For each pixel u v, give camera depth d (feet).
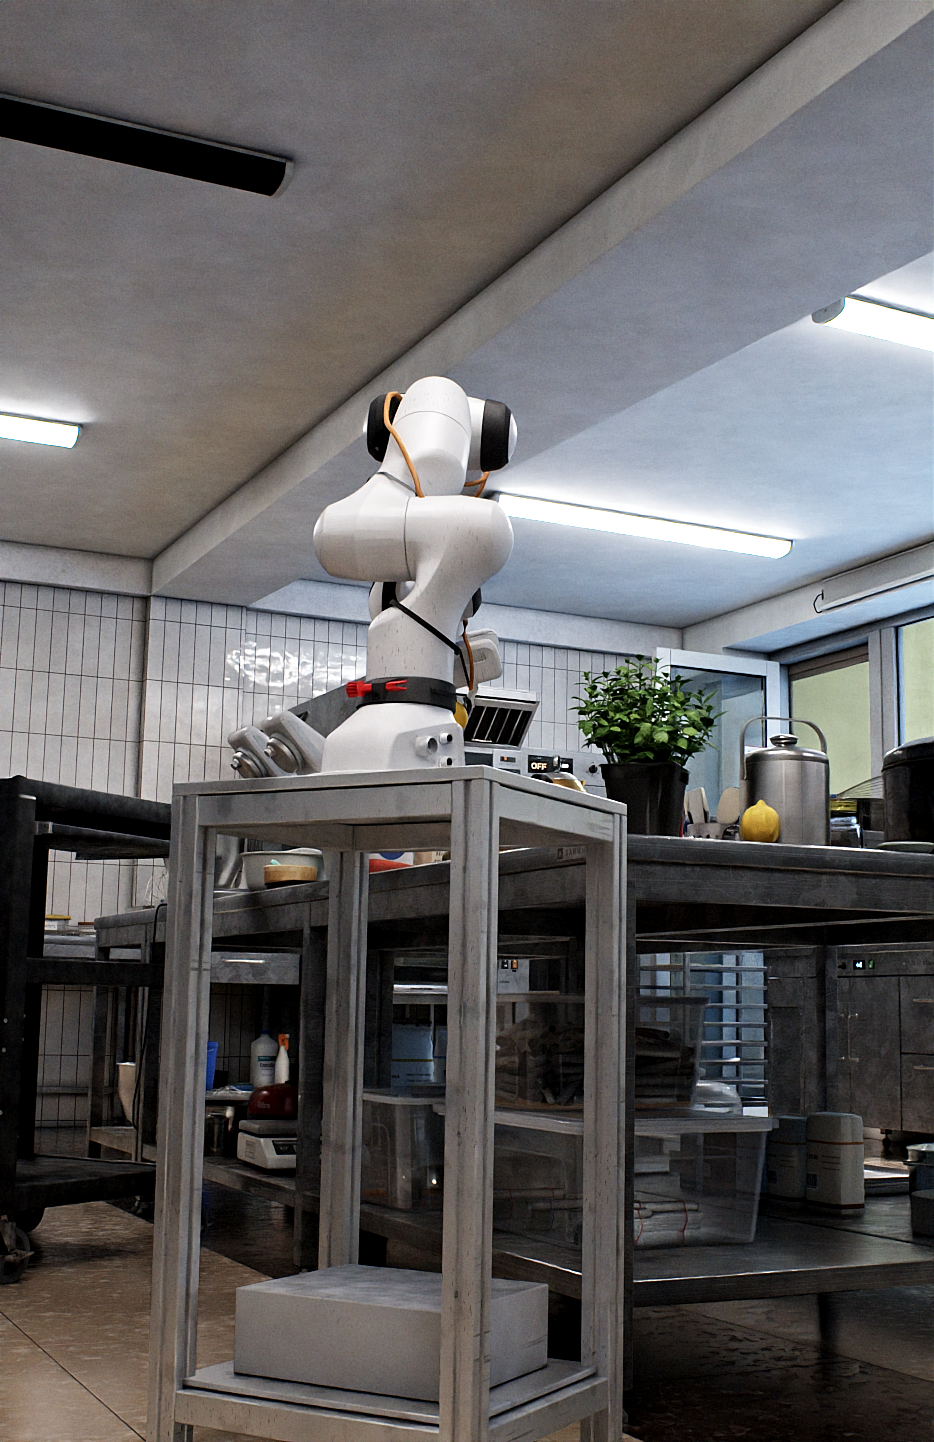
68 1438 7.362
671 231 14.240
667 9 12.025
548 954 17.411
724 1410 8.131
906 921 13.012
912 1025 22.063
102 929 17.295
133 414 20.649
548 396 18.174
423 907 10.215
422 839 7.573
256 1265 12.499
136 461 22.451
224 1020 26.884
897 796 9.995
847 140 12.658
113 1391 8.297
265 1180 12.322
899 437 20.977
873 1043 22.730
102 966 12.391
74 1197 11.977
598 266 14.950
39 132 13.483
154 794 26.904
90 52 12.691
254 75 12.999
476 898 6.087
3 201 15.123
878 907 8.919
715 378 19.153
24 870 11.728
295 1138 13.024
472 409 7.948
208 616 27.714
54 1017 25.954
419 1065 16.988
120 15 12.199
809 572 27.513
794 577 27.847
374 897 10.912
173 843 6.776
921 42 11.321
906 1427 7.800
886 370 18.792
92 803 12.412
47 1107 25.714
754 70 12.797
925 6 11.012
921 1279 8.719
